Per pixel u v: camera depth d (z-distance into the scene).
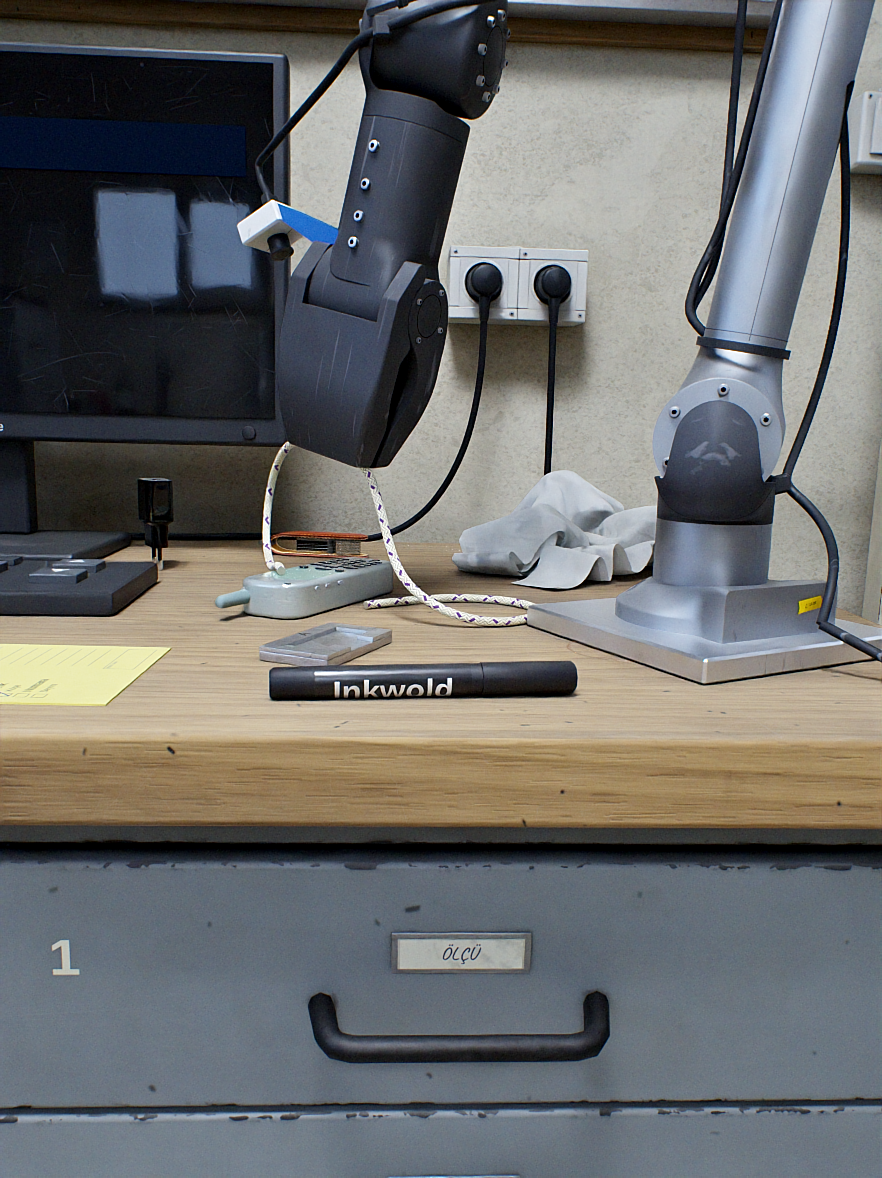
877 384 1.066
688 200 1.021
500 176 1.007
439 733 0.378
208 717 0.390
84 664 0.465
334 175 0.999
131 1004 0.428
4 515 0.861
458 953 0.429
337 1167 0.448
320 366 0.577
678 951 0.436
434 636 0.552
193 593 0.670
